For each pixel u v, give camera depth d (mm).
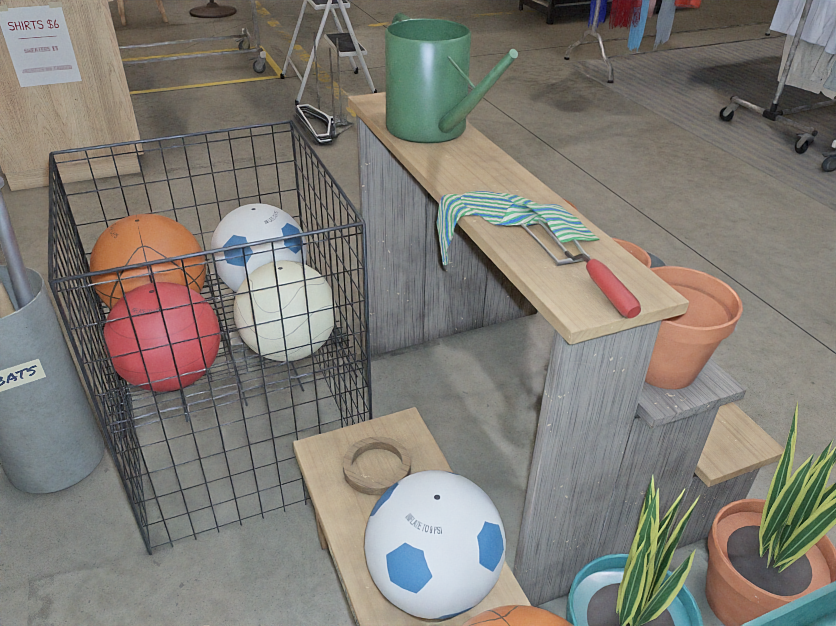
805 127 3207
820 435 1825
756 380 1993
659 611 1175
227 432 1796
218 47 4470
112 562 1489
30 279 1511
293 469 1702
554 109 3690
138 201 2789
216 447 1755
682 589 1259
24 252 2470
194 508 1605
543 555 1310
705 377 1218
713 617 1413
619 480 1262
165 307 1280
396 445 1372
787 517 1222
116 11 5141
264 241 1177
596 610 1261
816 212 2815
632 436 1192
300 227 1780
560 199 1229
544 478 1158
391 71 1364
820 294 2347
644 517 1083
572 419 1092
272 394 1912
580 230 1131
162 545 1525
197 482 1665
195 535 1526
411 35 1438
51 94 2696
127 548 1517
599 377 1057
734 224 2724
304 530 1562
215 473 1688
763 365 2047
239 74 4053
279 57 4325
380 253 1854
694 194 2925
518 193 1244
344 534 1229
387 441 1380
